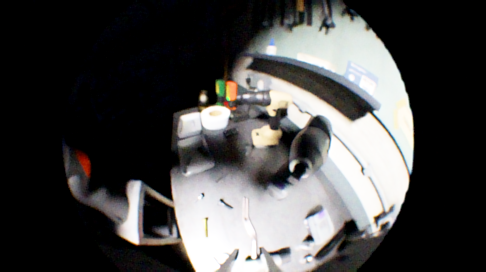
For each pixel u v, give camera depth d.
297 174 0.117
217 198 0.309
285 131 0.489
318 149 0.119
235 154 0.441
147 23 0.965
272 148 0.471
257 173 0.381
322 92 0.276
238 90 0.906
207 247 0.192
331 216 0.229
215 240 0.212
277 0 0.142
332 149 0.296
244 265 0.143
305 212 0.264
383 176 0.083
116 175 0.856
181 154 0.417
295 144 0.146
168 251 0.545
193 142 0.476
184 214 0.257
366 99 0.091
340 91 0.208
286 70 0.386
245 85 0.772
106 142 0.823
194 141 0.478
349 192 0.219
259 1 0.209
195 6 1.185
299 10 0.104
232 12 0.398
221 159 0.420
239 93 0.906
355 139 0.199
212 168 0.388
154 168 1.288
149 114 2.460
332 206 0.257
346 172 0.241
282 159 0.428
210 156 0.416
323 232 0.172
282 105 0.331
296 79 0.360
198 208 0.279
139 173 1.177
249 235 0.227
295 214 0.265
